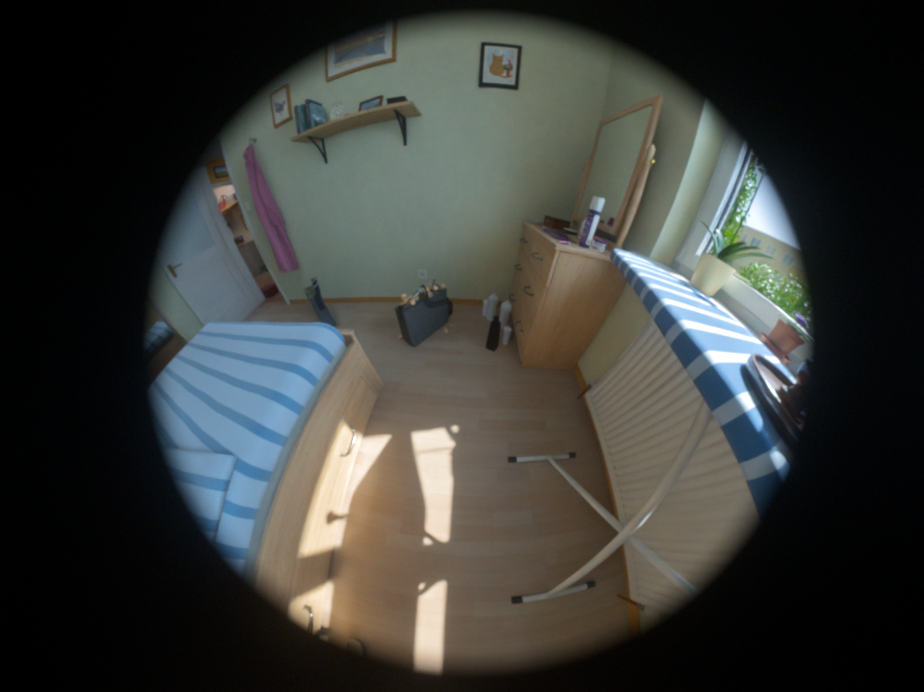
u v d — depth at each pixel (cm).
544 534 51.5
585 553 43.3
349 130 62.8
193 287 67.8
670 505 27.9
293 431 39.6
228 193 144.8
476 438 83.2
